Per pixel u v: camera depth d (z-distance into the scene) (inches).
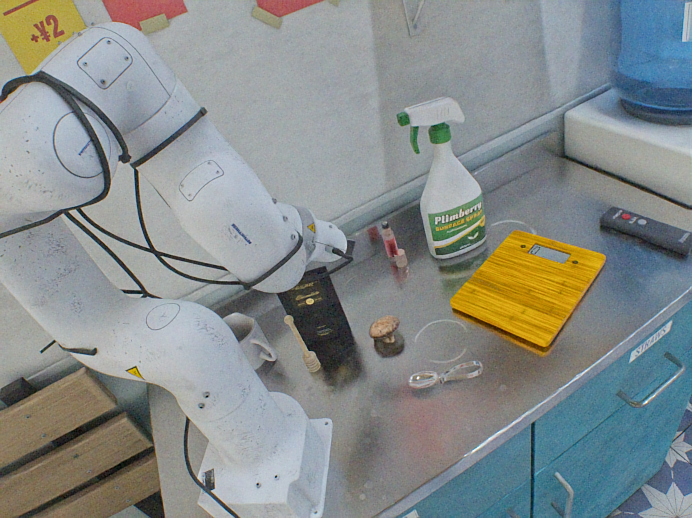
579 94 36.43
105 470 29.53
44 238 14.69
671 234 25.97
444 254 30.35
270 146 26.88
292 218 20.09
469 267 29.51
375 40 26.69
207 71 23.37
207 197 14.48
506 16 29.90
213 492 18.34
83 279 16.12
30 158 9.91
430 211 28.43
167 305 15.63
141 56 12.53
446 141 26.18
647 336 23.59
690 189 28.35
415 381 23.29
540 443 23.40
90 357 16.03
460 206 28.36
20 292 14.43
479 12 28.86
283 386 25.77
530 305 24.93
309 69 25.77
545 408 21.26
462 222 29.08
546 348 23.14
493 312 25.27
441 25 28.12
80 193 11.07
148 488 32.05
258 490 17.95
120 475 30.48
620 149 32.20
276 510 17.76
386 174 31.52
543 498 28.37
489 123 33.54
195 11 21.77
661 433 35.48
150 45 13.06
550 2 30.94
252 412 17.39
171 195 15.21
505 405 21.29
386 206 32.64
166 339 14.63
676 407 33.89
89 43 11.50
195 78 23.27
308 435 19.80
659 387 24.73
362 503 19.38
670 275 24.47
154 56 13.06
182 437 24.64
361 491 19.83
